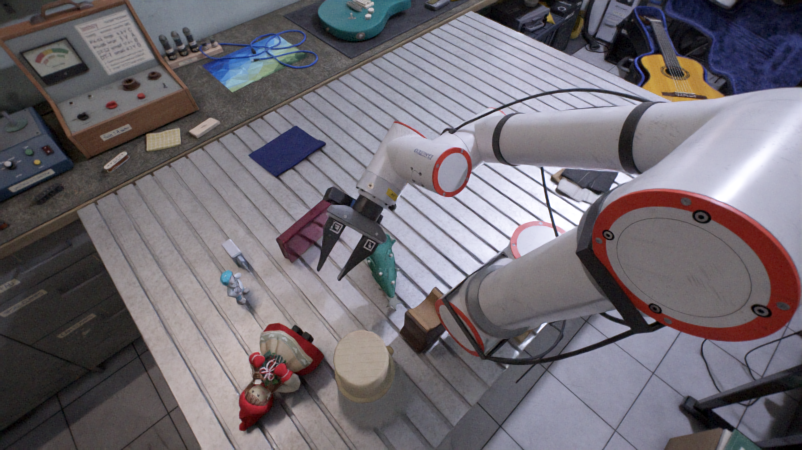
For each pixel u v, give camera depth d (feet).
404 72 4.494
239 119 4.145
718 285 0.760
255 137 3.861
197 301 2.809
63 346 4.392
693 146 0.867
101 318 4.524
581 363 5.121
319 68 4.698
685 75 5.701
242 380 2.476
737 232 0.679
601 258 0.974
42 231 3.367
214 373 2.505
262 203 3.350
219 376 2.493
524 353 5.210
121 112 3.787
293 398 2.408
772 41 5.045
